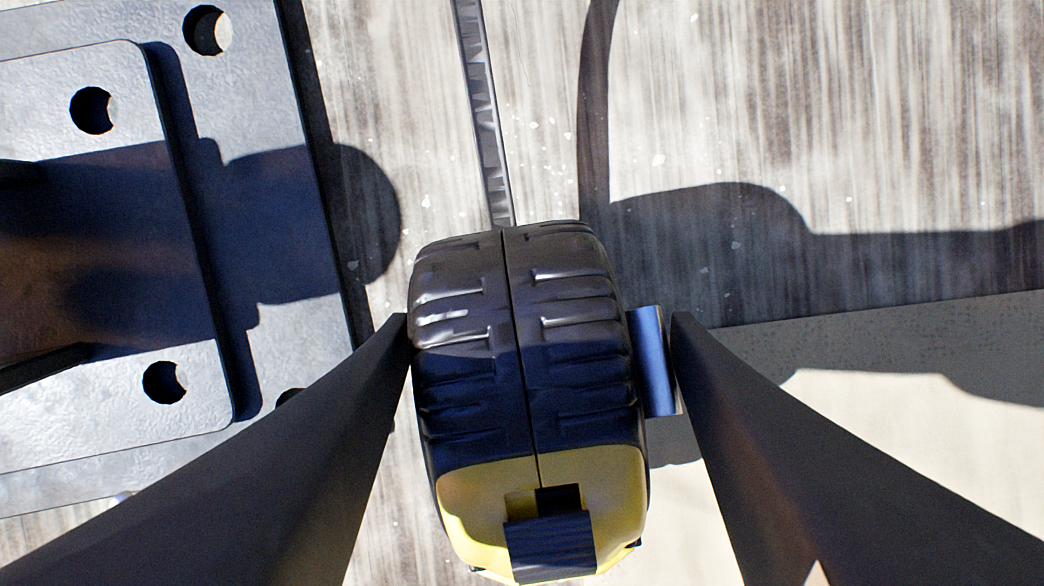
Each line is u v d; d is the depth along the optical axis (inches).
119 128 7.90
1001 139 8.73
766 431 3.71
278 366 8.56
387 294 8.80
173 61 8.13
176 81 8.15
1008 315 8.94
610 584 9.25
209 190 8.30
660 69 8.55
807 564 2.88
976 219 8.84
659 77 8.56
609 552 5.50
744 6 8.49
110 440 8.31
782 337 8.92
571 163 8.66
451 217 8.71
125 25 8.07
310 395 4.24
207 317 8.16
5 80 7.82
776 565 3.21
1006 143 8.74
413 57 8.48
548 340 4.88
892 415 9.06
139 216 8.01
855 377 8.99
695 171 8.70
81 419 8.27
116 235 8.03
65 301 8.11
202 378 8.24
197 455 8.67
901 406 9.05
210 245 8.38
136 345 8.18
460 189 8.67
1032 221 8.86
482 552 5.28
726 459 4.05
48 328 8.14
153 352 8.20
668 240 8.80
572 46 8.50
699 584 9.28
